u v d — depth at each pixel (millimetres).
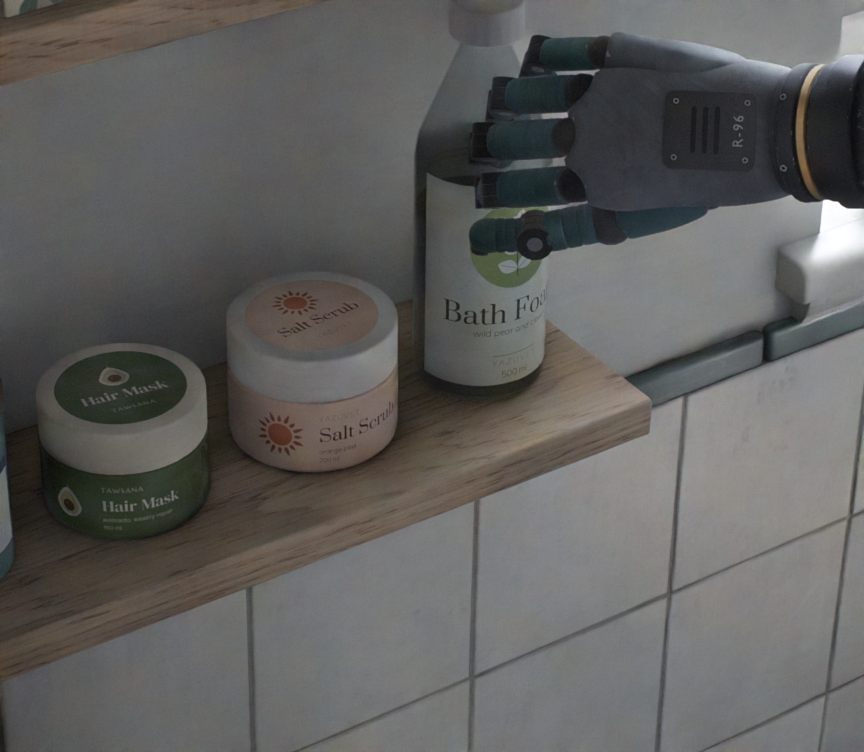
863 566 1712
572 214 1117
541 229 1116
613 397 1287
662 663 1635
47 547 1171
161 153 1230
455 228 1228
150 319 1273
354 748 1497
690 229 1472
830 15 1459
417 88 1305
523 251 1122
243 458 1235
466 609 1498
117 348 1207
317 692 1456
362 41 1270
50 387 1177
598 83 1094
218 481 1218
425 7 1284
